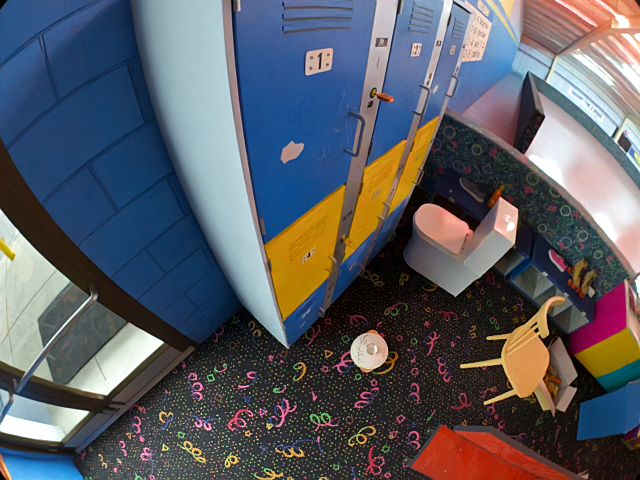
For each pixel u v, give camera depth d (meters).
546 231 1.682
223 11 0.170
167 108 0.438
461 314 1.759
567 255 1.583
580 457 0.700
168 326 1.127
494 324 1.704
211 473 0.996
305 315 1.246
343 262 1.203
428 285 1.900
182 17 0.207
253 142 0.342
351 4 0.270
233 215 0.525
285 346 1.462
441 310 1.778
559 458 0.820
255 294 0.952
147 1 0.220
